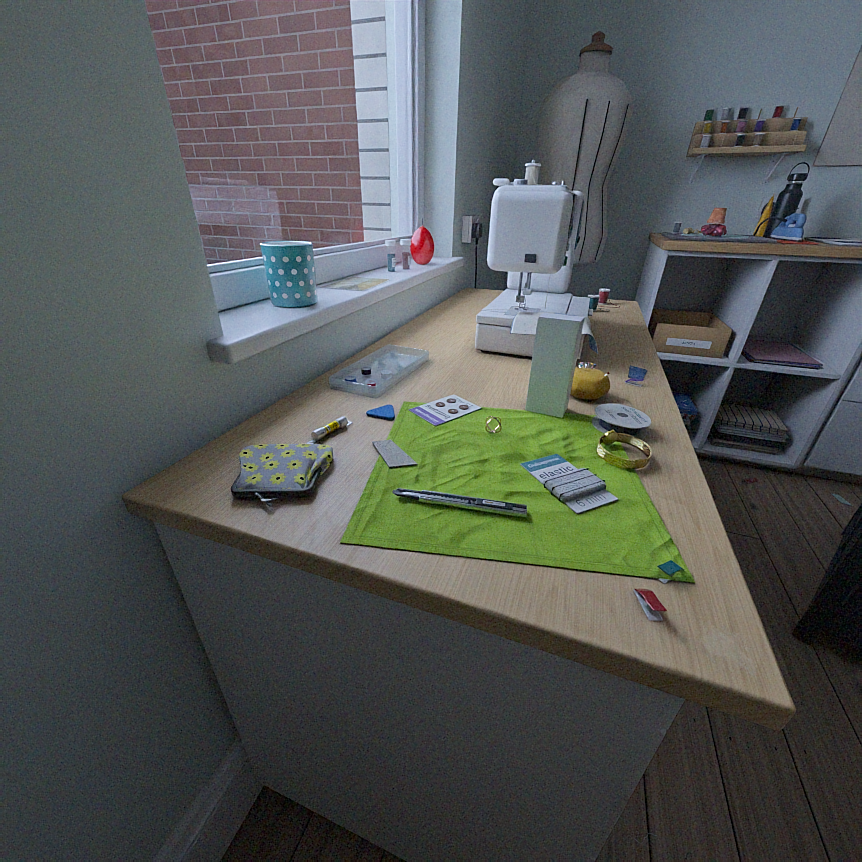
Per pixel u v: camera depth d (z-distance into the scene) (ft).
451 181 4.145
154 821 1.907
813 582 4.151
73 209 1.188
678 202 6.199
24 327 1.131
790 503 5.257
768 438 5.762
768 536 4.717
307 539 1.208
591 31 5.698
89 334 1.283
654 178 6.169
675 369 7.144
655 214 6.358
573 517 1.307
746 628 0.980
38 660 1.318
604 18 5.599
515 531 1.246
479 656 1.203
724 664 0.902
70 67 1.128
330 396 2.094
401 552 1.169
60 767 1.449
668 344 5.609
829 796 2.652
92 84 1.180
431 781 1.686
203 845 2.173
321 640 1.480
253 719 2.069
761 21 5.147
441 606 1.057
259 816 2.506
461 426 1.827
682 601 1.043
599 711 1.128
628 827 2.495
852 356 4.895
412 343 2.907
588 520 1.296
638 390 2.234
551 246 2.325
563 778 1.339
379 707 1.556
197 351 1.658
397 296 3.347
